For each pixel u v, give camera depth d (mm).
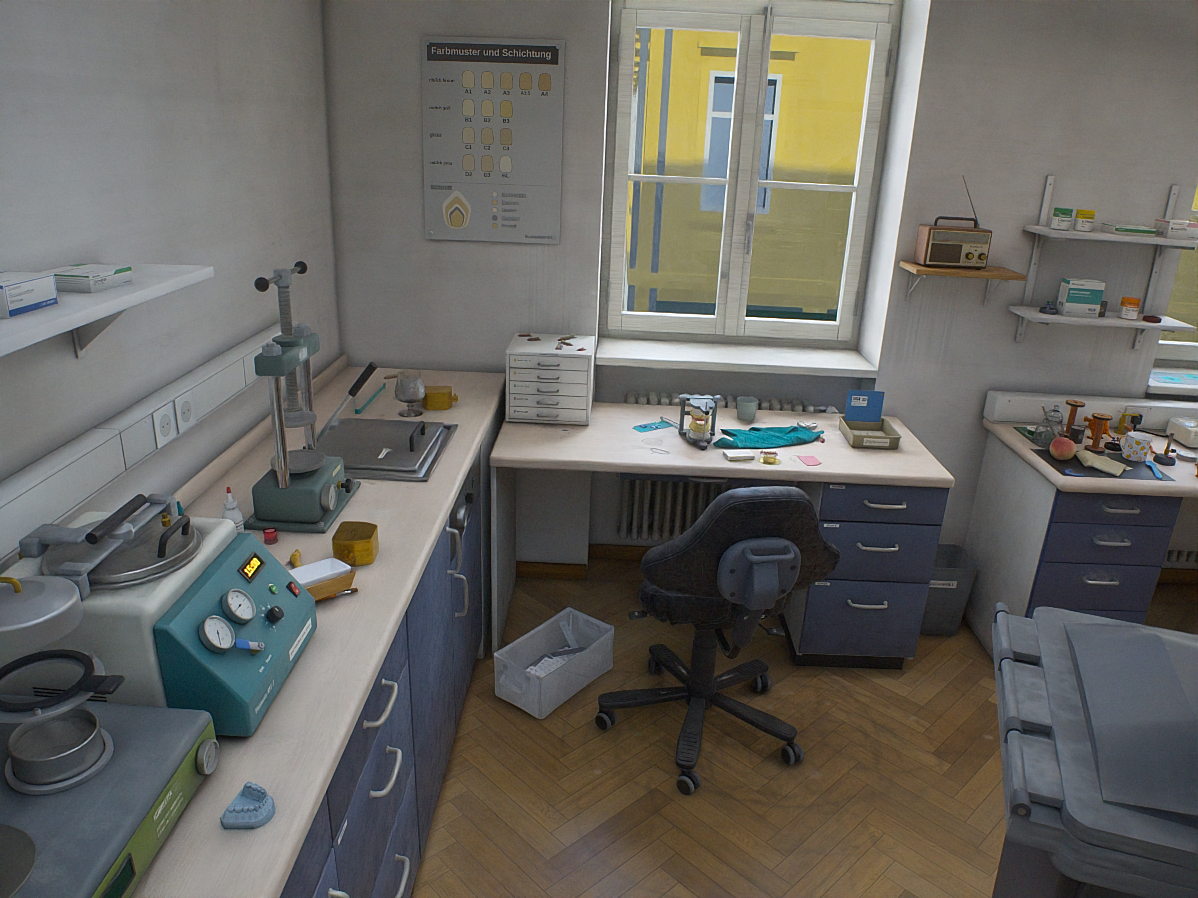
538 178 3078
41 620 976
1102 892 1083
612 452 2840
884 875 2215
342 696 1420
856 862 2255
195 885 1044
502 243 3176
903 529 2834
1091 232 2952
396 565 1853
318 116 2939
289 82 2658
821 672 3081
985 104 2954
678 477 2849
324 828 1315
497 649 3088
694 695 2704
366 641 1576
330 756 1286
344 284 3245
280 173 2637
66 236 1600
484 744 2650
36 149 1493
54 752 1069
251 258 2463
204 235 2166
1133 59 2880
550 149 3041
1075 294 3002
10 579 998
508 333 3297
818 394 3557
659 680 3002
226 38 2207
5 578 999
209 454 2262
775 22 3147
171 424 1922
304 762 1267
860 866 2242
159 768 1098
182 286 1593
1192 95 2914
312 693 1424
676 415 3238
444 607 2268
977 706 2915
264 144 2502
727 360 3329
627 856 2253
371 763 1587
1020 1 2830
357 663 1510
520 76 2956
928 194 3070
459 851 2244
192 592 1319
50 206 1545
